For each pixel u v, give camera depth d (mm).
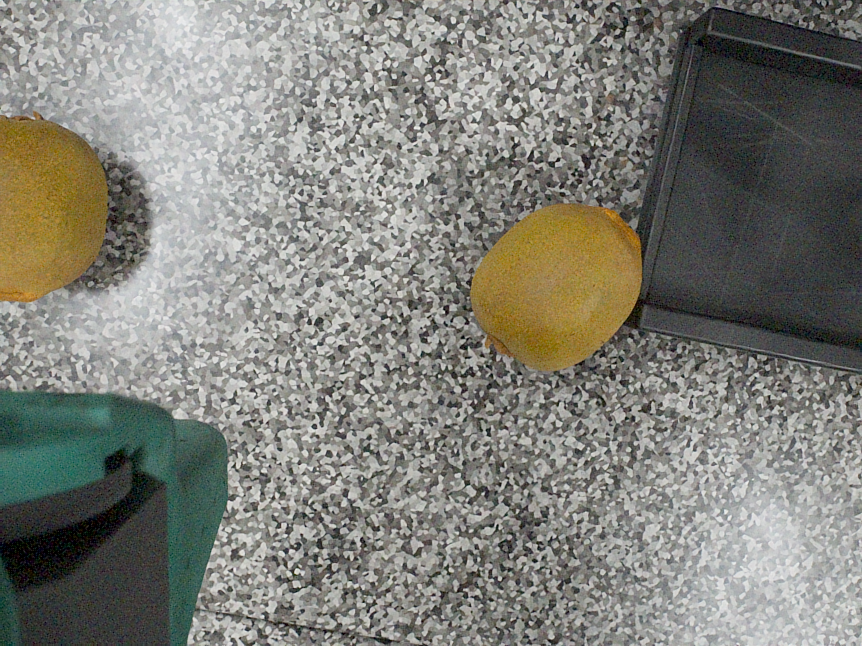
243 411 242
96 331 236
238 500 244
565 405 248
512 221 241
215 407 241
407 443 246
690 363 250
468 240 241
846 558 260
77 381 237
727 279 233
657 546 255
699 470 253
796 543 258
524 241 206
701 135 228
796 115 229
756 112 229
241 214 235
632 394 249
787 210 232
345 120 235
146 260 235
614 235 204
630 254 205
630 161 242
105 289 235
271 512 245
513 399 247
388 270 240
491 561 252
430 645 254
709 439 253
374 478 247
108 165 231
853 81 224
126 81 229
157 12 228
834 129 231
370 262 239
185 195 234
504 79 236
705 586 258
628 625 257
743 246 232
